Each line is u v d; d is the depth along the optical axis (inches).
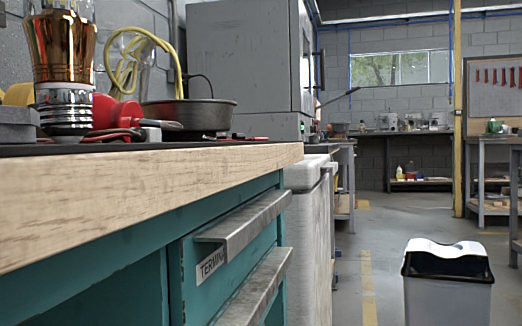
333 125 161.71
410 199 245.33
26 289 7.55
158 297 14.38
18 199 5.35
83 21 8.19
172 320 14.94
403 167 290.49
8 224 5.20
